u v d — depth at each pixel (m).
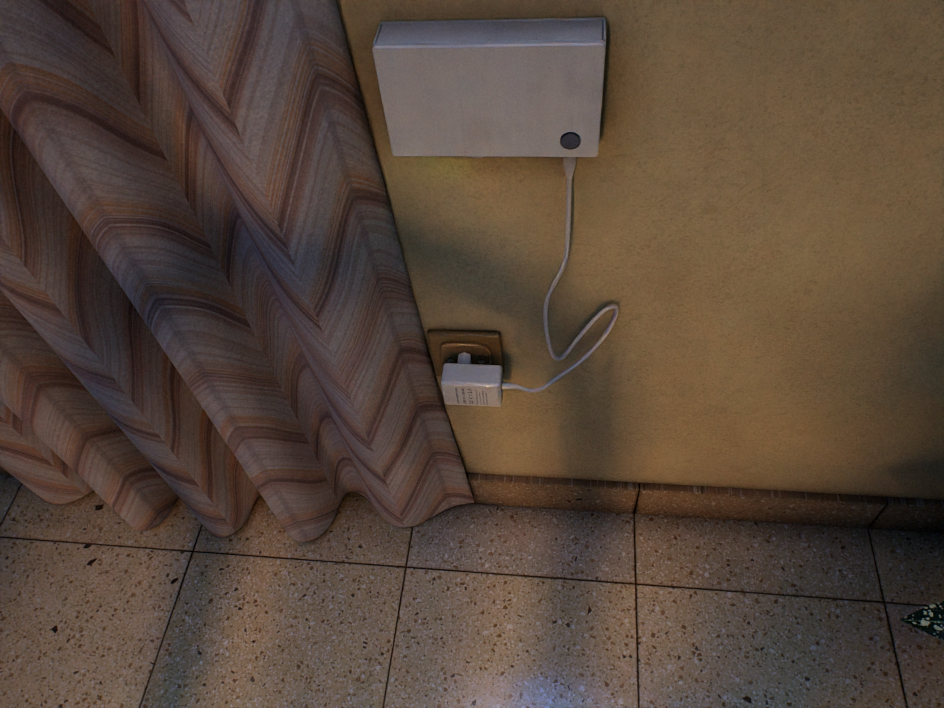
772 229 0.680
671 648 1.018
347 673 1.031
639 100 0.590
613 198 0.671
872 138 0.595
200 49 0.494
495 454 1.060
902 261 0.694
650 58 0.561
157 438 0.922
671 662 1.007
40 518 1.213
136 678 1.049
